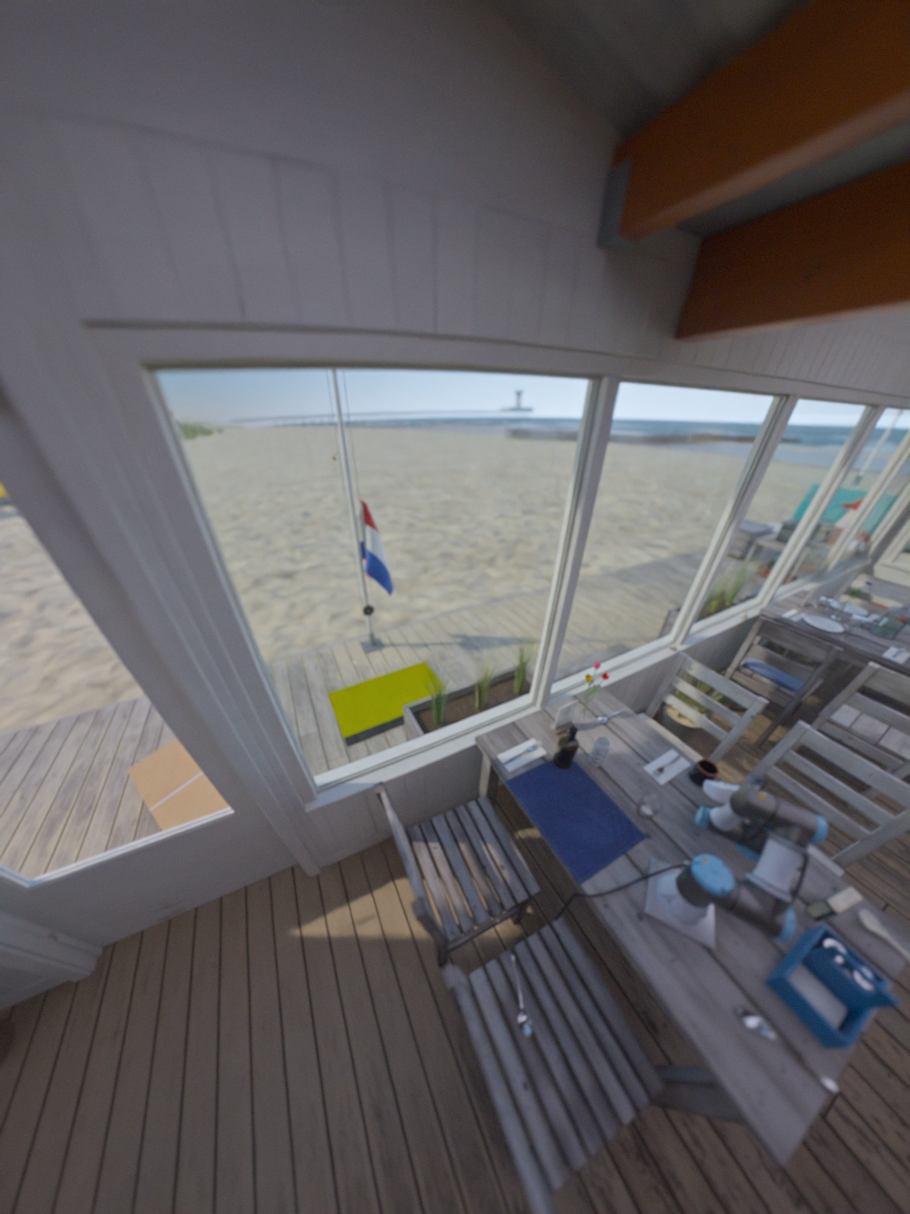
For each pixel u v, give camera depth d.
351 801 1.458
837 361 1.372
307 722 2.485
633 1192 0.871
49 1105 0.997
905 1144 0.904
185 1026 1.167
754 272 0.757
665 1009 0.733
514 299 0.725
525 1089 0.796
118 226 0.444
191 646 0.816
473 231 0.627
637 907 0.896
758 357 1.148
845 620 2.140
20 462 0.563
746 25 0.442
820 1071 0.629
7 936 1.024
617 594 4.110
